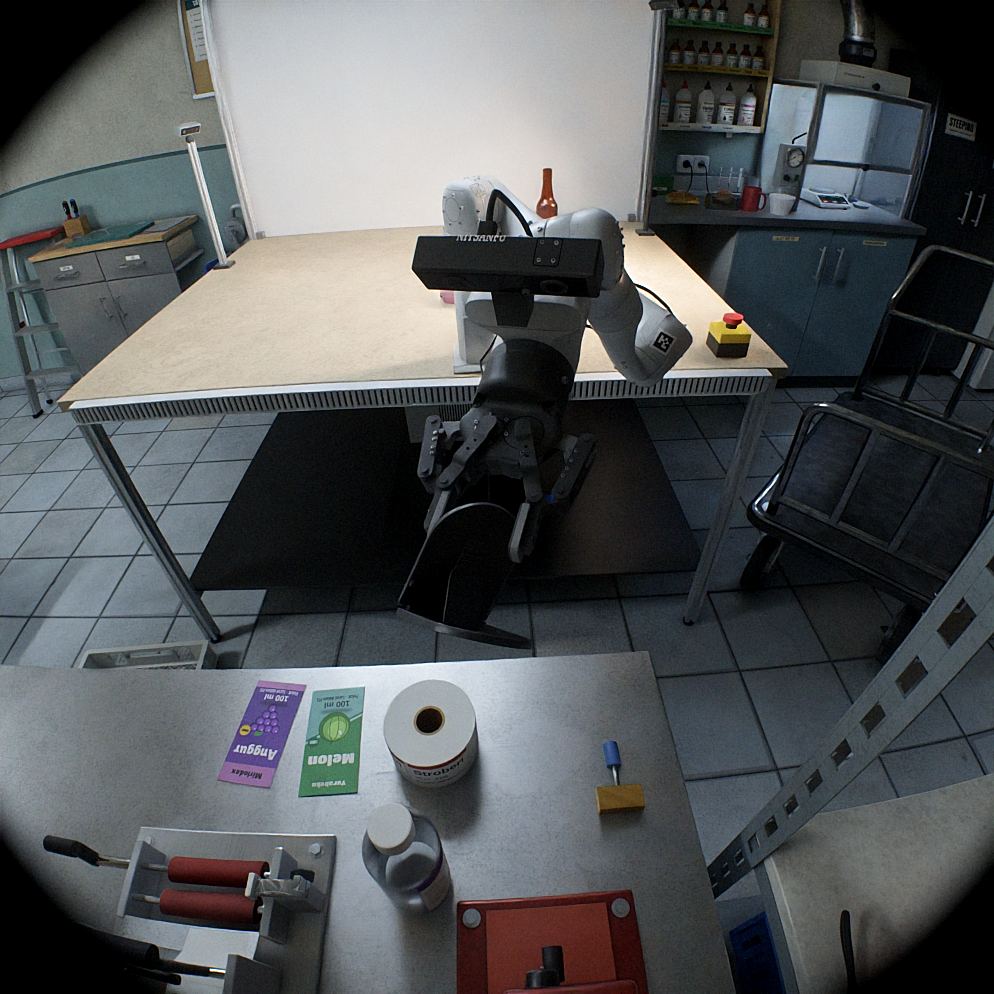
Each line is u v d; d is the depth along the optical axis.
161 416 1.061
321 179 1.923
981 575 0.228
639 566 1.551
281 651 1.615
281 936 0.388
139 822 0.473
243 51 1.621
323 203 1.980
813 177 2.562
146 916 0.393
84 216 2.440
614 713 0.566
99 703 0.573
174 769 0.518
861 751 0.319
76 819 0.468
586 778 0.513
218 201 2.541
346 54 1.660
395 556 1.604
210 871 0.398
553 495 0.369
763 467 2.277
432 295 1.429
